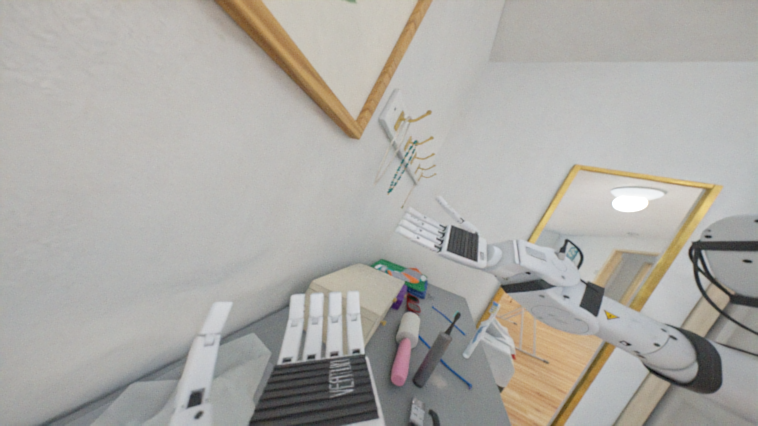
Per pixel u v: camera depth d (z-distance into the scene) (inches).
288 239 13.73
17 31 3.77
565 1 27.91
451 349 18.44
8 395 5.99
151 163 6.17
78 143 4.91
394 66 12.84
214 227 8.87
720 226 11.78
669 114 30.60
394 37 12.15
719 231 11.79
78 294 6.22
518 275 12.73
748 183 27.14
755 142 27.36
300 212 13.42
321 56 8.71
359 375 5.49
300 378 5.42
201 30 5.72
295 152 10.64
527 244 12.26
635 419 27.87
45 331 6.00
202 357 5.36
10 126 4.13
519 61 38.59
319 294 8.28
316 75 8.46
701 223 28.18
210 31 5.88
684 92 30.32
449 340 12.77
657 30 28.04
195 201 7.72
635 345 10.32
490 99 39.68
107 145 5.30
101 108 4.95
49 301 5.77
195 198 7.67
